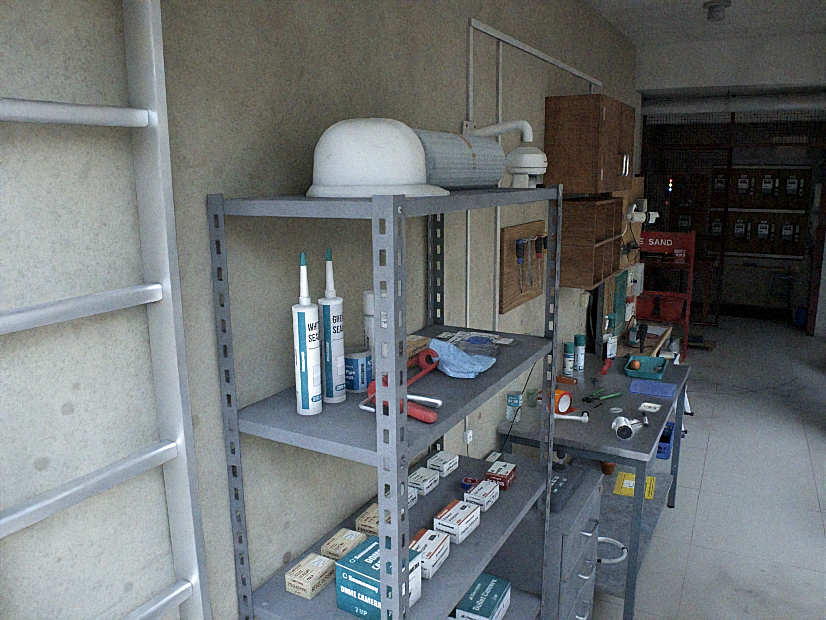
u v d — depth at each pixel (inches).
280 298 55.62
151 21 38.00
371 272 67.85
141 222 41.48
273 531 57.61
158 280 41.66
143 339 43.59
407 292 74.95
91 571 41.41
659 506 124.83
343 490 67.03
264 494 56.09
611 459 95.68
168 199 40.49
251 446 54.09
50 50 35.88
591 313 154.18
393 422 41.95
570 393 118.08
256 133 51.15
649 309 249.32
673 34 158.23
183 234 45.76
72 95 37.37
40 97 35.69
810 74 154.74
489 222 94.26
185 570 46.14
